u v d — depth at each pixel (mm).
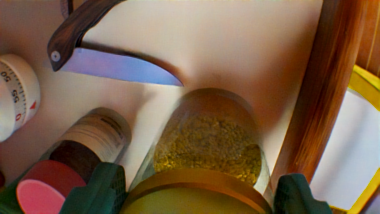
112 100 233
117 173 130
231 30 204
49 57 207
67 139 182
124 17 210
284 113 220
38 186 143
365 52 1031
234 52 209
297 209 108
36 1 212
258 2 195
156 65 209
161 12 206
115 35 215
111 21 212
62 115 244
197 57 214
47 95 239
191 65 216
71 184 152
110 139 203
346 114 871
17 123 208
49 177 146
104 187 117
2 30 224
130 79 214
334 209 1292
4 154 271
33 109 230
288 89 213
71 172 158
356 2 149
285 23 198
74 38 200
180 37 210
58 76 232
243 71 213
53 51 205
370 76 932
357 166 928
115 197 116
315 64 188
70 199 106
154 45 214
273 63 208
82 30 197
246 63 211
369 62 1042
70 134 188
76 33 198
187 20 206
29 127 253
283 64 208
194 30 207
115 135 211
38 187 143
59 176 150
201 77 218
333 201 986
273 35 202
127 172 255
